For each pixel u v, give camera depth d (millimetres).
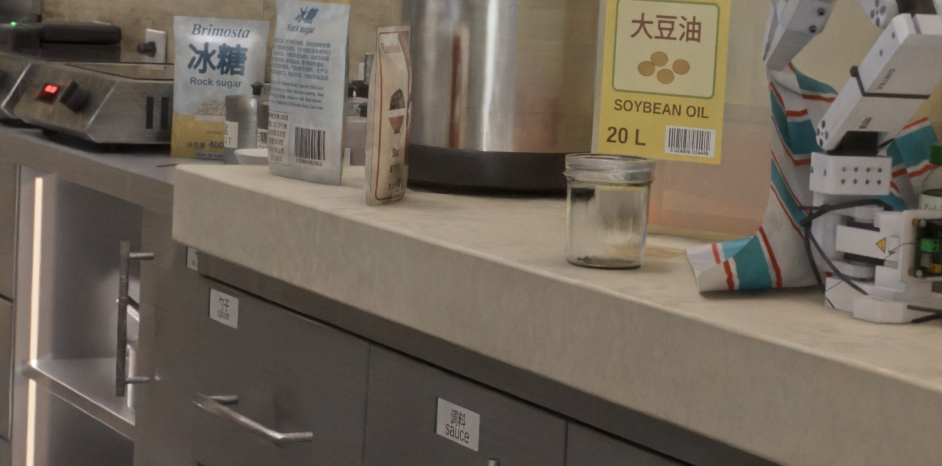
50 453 3756
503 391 2080
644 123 2238
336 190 2491
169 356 3112
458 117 2493
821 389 1616
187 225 2645
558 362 1927
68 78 3591
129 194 3205
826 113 1827
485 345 2036
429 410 2186
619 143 2253
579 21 2510
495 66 2481
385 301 2207
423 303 2138
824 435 1613
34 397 3732
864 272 1814
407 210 2339
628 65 2243
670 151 2225
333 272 2307
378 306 2220
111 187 3268
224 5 4034
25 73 3776
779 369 1659
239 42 3398
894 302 1758
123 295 3145
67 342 3746
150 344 3173
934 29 1736
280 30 2597
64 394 3533
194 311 3033
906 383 1536
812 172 1847
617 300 1847
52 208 3709
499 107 2486
